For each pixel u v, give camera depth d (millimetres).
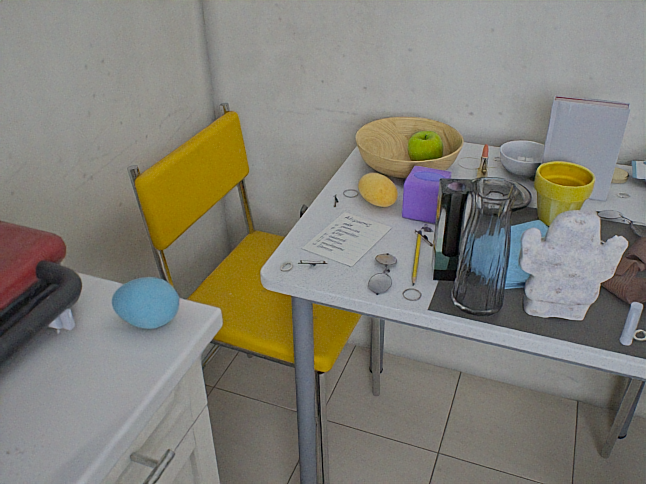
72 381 682
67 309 717
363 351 2005
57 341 734
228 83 1694
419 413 1796
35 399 661
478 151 1476
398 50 1484
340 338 1350
